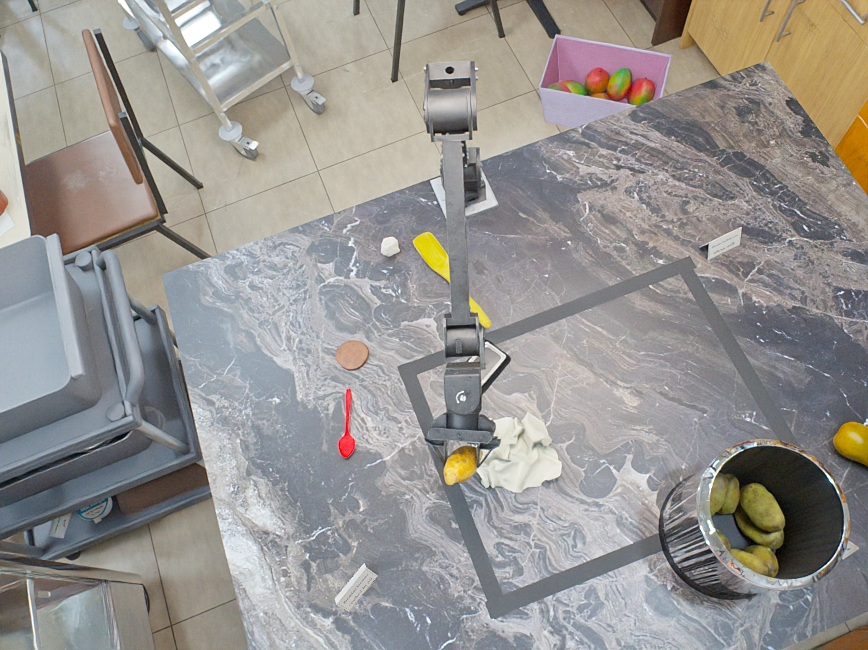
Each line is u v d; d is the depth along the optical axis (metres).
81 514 2.083
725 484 1.288
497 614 1.358
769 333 1.539
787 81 2.329
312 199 2.715
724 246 1.610
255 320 1.641
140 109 2.955
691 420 1.478
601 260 1.637
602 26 2.949
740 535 1.368
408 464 1.485
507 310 1.606
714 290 1.588
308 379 1.575
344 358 1.577
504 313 1.603
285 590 1.404
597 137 1.772
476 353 1.265
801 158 1.706
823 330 1.533
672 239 1.645
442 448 1.493
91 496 1.785
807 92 2.257
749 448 1.151
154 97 2.975
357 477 1.482
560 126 2.765
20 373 1.572
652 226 1.663
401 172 2.734
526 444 1.482
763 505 1.295
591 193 1.709
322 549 1.430
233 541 1.448
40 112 2.991
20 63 3.113
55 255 1.486
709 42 2.665
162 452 1.835
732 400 1.488
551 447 1.477
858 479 1.406
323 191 2.726
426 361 1.571
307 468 1.497
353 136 2.818
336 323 1.624
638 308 1.584
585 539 1.401
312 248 1.706
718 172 1.707
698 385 1.506
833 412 1.462
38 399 1.369
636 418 1.488
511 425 1.485
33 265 1.570
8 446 1.512
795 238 1.624
